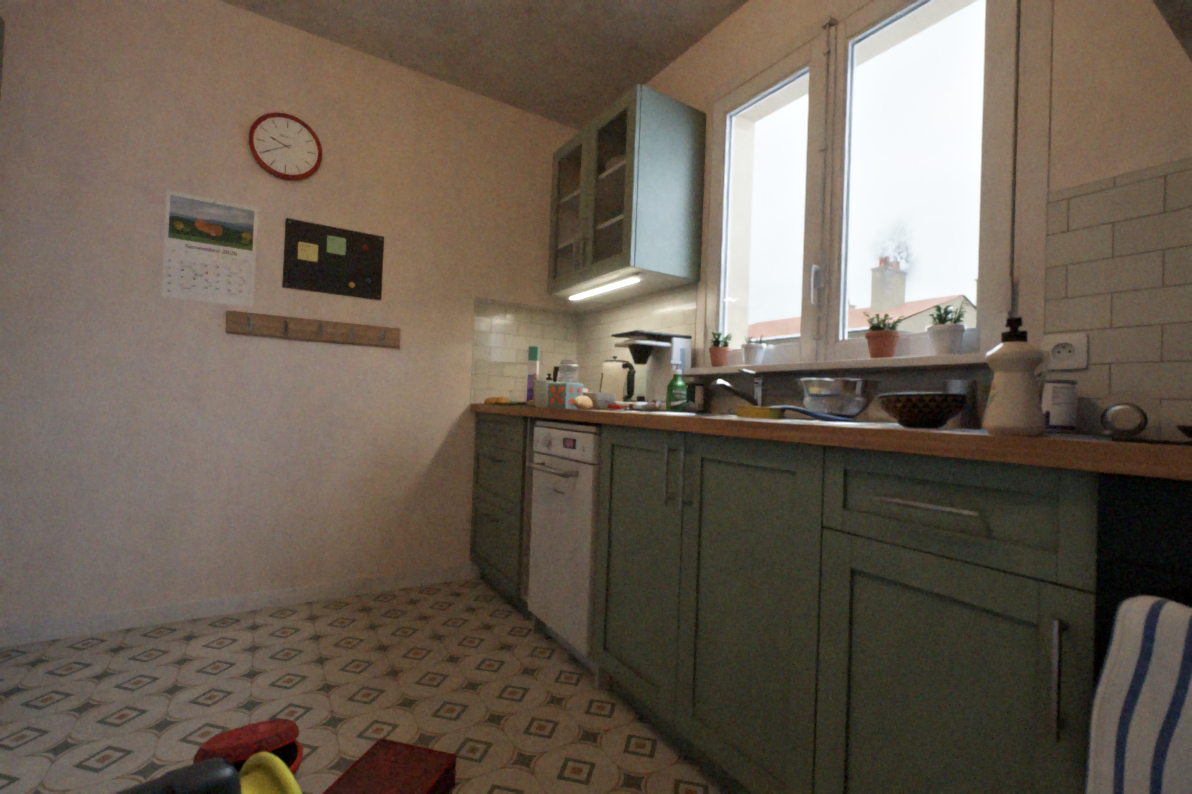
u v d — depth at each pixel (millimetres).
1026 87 1257
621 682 1547
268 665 1769
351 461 2413
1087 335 1140
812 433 1010
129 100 1994
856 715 952
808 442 1017
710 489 1285
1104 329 1121
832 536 998
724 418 1267
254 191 2207
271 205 2239
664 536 1424
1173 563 609
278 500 2261
